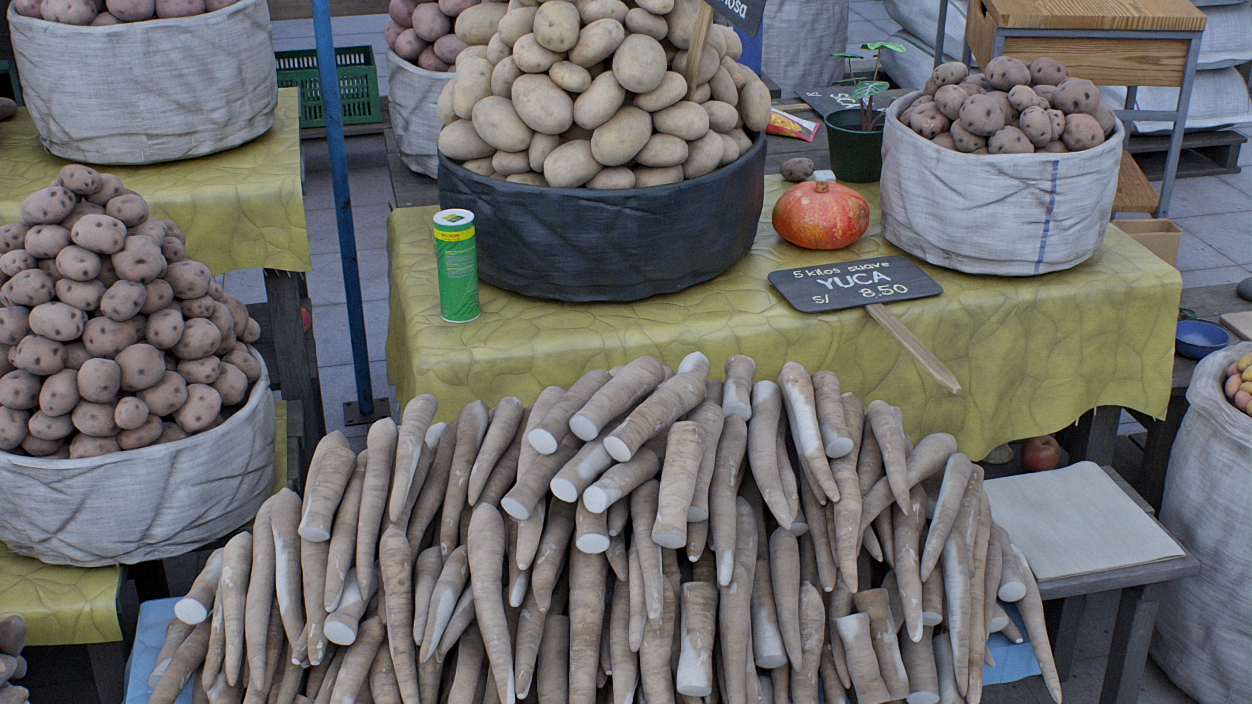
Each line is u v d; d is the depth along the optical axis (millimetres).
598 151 2172
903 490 1936
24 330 2049
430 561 1872
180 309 2173
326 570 1844
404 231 2602
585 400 1911
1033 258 2346
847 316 2290
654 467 1857
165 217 2454
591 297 2281
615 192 2185
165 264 2136
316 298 4185
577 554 1853
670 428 1877
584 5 2222
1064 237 2333
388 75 2823
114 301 2042
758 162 2372
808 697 1853
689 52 2221
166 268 2141
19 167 2556
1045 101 2354
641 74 2129
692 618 1789
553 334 2217
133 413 2040
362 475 1925
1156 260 2461
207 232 2477
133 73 2431
